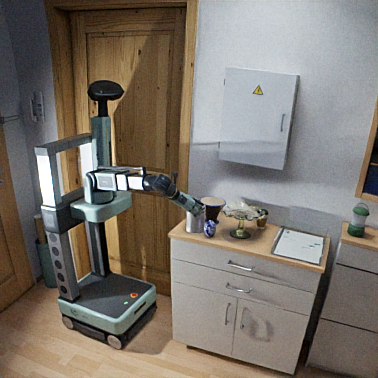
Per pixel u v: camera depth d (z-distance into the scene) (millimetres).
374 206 1817
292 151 1779
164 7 1563
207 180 2013
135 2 1476
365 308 1904
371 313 1911
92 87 1590
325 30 1370
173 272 1971
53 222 1815
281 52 1489
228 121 1680
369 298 1862
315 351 2183
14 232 2322
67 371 2052
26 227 2465
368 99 1508
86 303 2198
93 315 2132
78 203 1852
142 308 2324
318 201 1898
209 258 1848
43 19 1640
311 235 1967
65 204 1816
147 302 2369
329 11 1314
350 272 1810
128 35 1700
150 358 2235
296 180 1866
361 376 2244
